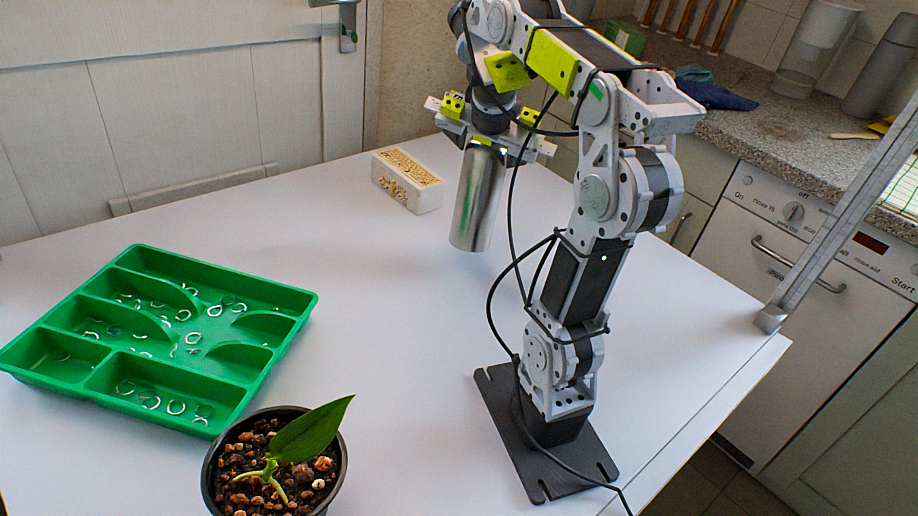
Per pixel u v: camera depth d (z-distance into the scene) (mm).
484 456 705
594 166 503
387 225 1052
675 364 883
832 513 1389
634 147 507
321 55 1257
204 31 1063
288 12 1148
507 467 698
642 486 710
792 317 1297
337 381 760
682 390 843
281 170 1371
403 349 822
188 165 1206
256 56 1167
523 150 708
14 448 624
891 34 1331
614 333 917
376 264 961
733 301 1033
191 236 944
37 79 942
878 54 1362
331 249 973
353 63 1319
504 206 1166
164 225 956
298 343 801
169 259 844
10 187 999
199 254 913
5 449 621
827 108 1470
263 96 1228
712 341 938
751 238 1308
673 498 1518
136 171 1140
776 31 1624
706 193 1355
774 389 1394
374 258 972
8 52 889
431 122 1603
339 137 1417
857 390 1241
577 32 562
